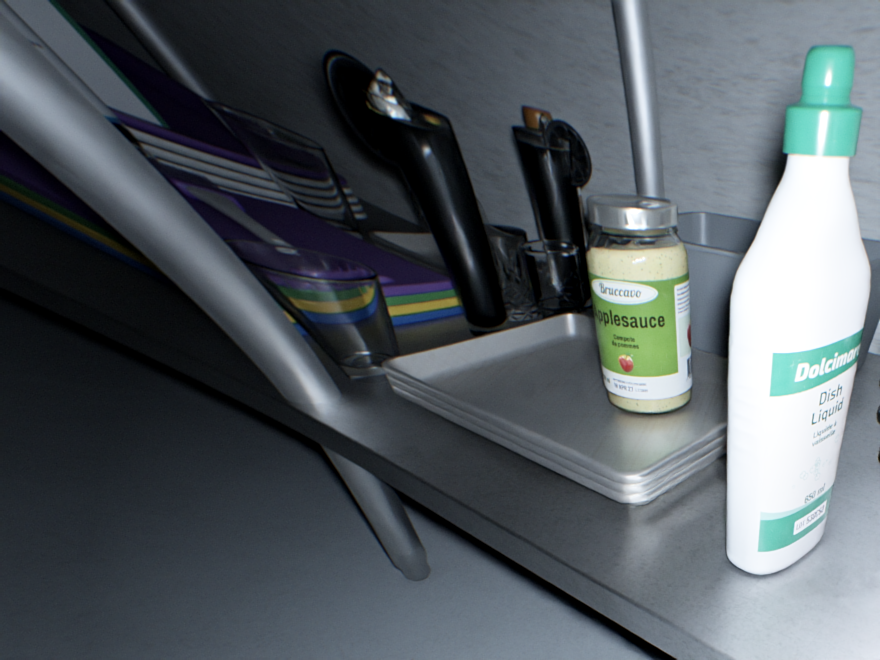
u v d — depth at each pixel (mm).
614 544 374
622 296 415
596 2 722
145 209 432
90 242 674
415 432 480
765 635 316
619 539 379
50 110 415
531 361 573
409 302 682
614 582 345
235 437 901
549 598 663
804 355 256
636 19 633
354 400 519
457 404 441
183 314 607
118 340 607
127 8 1173
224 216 726
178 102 1068
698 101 693
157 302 615
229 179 885
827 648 311
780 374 258
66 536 705
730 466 310
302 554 702
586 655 598
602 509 405
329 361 580
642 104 663
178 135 860
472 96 902
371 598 648
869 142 609
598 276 414
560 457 396
